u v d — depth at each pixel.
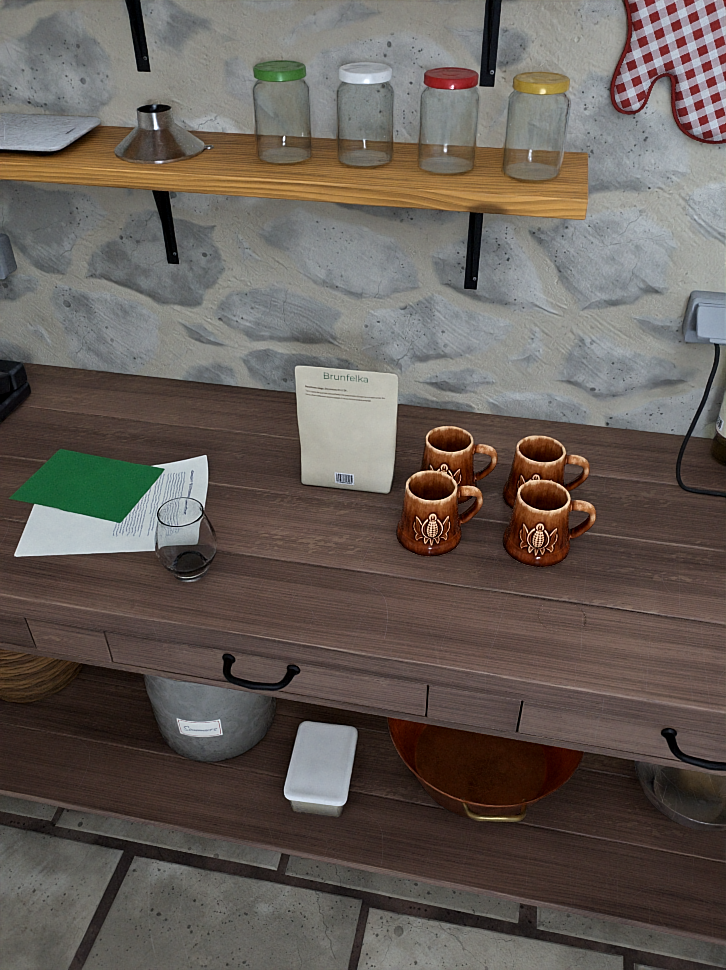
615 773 1.661
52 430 1.529
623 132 1.224
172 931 1.661
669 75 1.154
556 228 1.330
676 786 1.633
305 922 1.672
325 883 1.739
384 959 1.617
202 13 1.247
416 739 1.717
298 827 1.576
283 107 1.305
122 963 1.614
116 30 1.288
